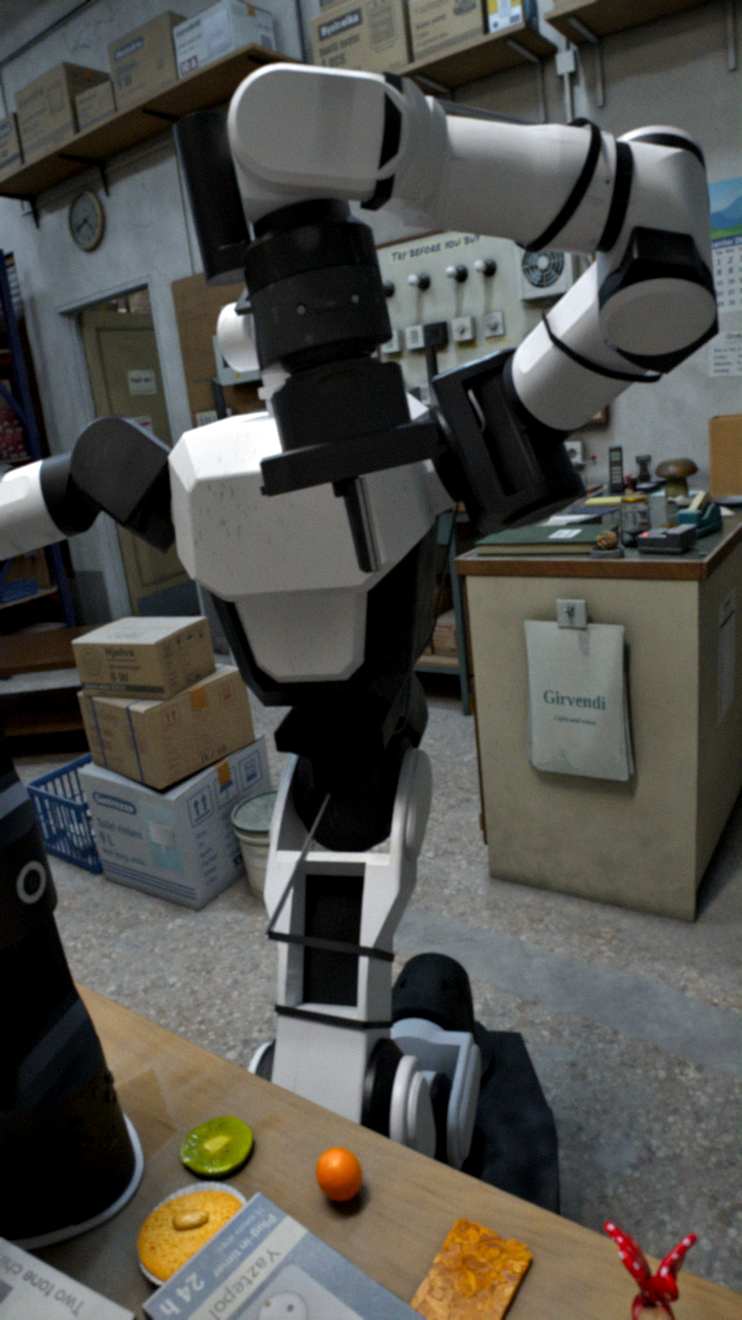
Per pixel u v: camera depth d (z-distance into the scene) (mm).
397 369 510
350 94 439
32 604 5851
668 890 1949
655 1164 1334
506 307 3166
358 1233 477
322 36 2997
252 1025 1807
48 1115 473
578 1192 1307
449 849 2428
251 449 783
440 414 774
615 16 2543
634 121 2740
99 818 2415
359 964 846
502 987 1824
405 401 515
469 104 3048
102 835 2432
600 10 2490
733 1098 1436
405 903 937
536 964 1883
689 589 1711
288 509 778
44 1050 504
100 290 4511
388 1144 538
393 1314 370
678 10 2532
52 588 5215
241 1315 378
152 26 3407
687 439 2978
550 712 1948
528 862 2168
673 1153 1349
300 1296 385
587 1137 1409
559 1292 425
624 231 489
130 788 2278
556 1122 1451
